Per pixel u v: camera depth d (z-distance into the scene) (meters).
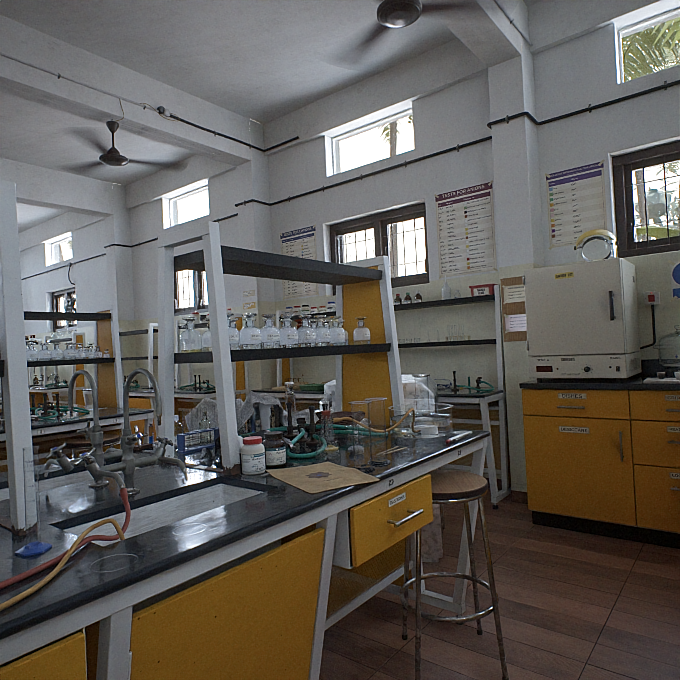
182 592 0.990
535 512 3.249
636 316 3.298
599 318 3.032
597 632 2.037
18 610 0.762
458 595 2.141
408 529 1.570
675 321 3.300
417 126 4.442
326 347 1.971
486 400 3.518
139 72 4.417
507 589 2.423
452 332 4.266
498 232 3.759
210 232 1.586
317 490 1.321
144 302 7.143
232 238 5.970
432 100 4.349
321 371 5.158
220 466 1.667
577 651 1.920
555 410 3.097
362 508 1.393
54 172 6.557
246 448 1.535
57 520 1.184
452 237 4.253
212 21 3.787
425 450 1.760
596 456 2.960
